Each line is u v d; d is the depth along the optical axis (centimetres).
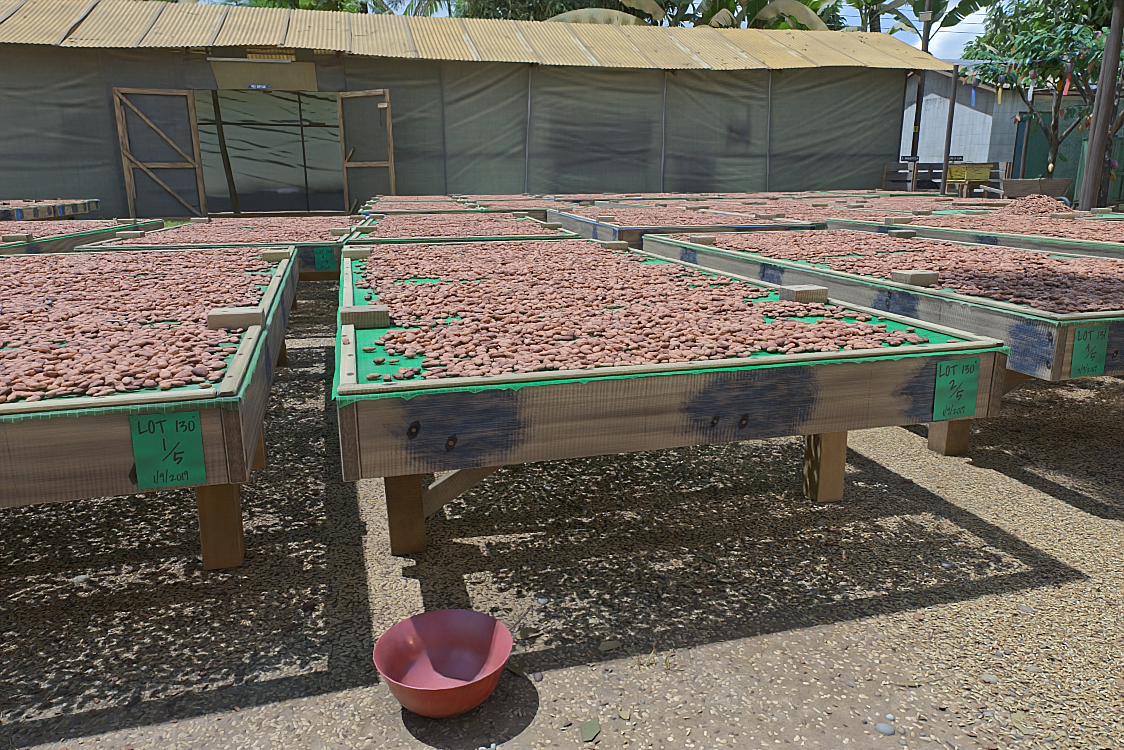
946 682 118.3
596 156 1455.6
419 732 108.5
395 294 202.6
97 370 123.4
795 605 139.8
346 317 162.1
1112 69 704.6
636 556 158.1
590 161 1455.8
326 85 1315.3
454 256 301.2
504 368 127.0
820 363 133.4
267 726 109.8
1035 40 1216.4
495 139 1405.5
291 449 221.8
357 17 1473.4
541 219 774.4
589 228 512.8
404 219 566.2
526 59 1351.6
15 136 1229.1
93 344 147.0
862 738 106.7
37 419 106.8
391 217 582.1
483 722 110.4
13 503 108.4
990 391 144.0
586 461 210.9
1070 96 1796.8
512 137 1412.2
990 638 129.4
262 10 1437.8
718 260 323.5
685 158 1498.1
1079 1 2744.9
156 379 120.7
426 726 109.6
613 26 1605.1
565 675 120.6
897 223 398.5
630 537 166.4
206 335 151.9
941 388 140.7
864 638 129.7
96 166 1265.7
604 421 125.4
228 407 113.3
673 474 201.3
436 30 1454.1
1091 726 108.5
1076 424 239.0
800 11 2165.1
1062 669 121.2
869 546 161.7
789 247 323.3
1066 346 169.0
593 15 2064.9
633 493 189.5
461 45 1387.0
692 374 127.4
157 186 1276.5
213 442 114.1
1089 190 732.7
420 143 1376.7
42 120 1232.6
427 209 765.6
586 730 108.4
